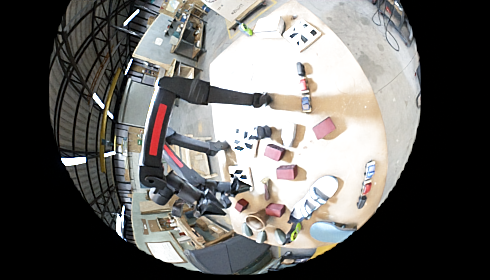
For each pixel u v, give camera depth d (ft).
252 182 1.415
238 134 1.801
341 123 0.846
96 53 5.543
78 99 3.253
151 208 4.909
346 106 0.843
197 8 13.416
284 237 0.487
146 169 0.475
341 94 0.920
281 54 1.685
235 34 7.470
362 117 0.652
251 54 2.179
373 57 1.581
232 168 1.716
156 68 24.936
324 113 1.041
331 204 0.476
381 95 1.299
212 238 2.867
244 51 2.351
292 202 0.859
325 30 1.150
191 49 11.480
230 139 2.037
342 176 0.589
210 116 7.209
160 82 0.590
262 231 0.777
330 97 1.024
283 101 1.503
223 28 9.121
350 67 0.858
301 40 1.351
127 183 8.904
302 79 1.246
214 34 10.127
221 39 8.752
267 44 1.939
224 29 8.920
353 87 0.807
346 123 0.797
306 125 1.176
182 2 12.649
